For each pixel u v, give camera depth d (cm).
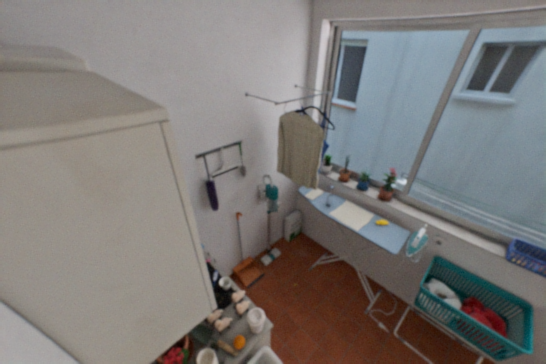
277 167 213.9
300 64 198.5
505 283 166.0
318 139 169.2
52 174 33.3
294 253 282.6
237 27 145.5
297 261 272.5
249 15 148.0
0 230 32.3
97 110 37.3
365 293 240.7
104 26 103.5
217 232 211.1
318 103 224.0
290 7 167.7
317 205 217.7
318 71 204.3
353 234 249.0
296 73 199.5
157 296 57.0
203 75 142.6
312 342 200.6
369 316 220.9
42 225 35.0
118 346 54.9
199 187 175.8
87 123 33.6
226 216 211.0
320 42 190.9
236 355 113.3
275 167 233.2
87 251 40.9
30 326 39.6
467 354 199.2
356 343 201.2
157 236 49.8
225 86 156.4
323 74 211.1
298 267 265.5
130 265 48.0
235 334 122.1
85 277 42.6
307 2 176.8
